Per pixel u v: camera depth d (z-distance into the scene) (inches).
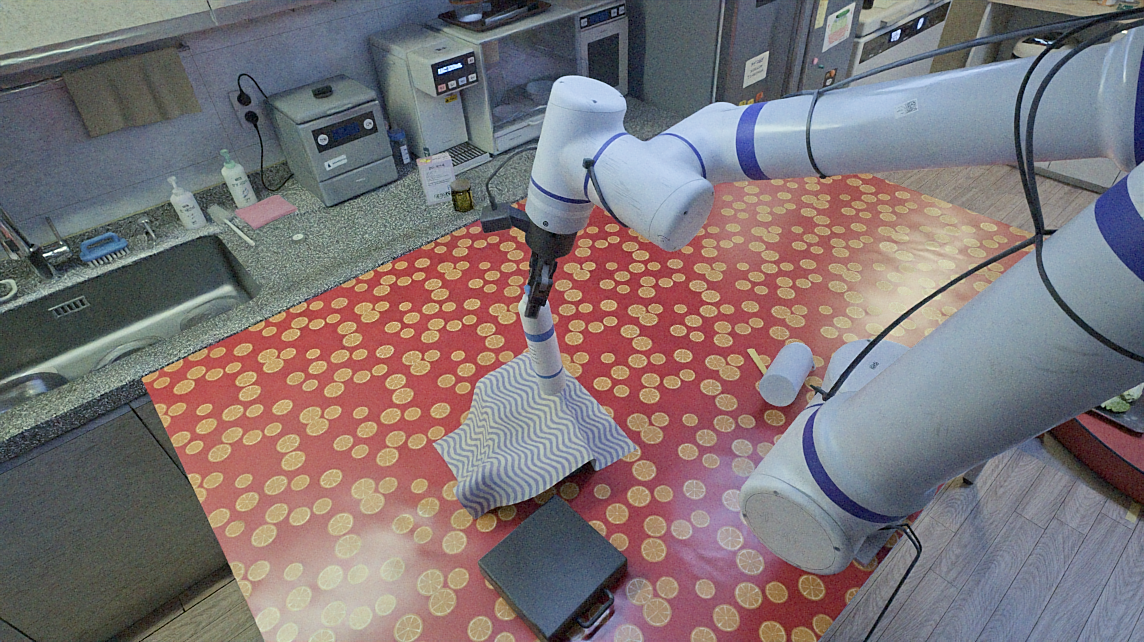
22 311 67.83
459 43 78.70
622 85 99.86
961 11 152.49
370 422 49.73
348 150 76.93
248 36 74.73
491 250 66.88
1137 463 84.63
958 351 22.62
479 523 42.61
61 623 65.70
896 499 28.10
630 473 45.07
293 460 47.28
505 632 37.17
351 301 61.38
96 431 58.68
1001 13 138.82
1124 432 88.44
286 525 43.18
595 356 54.16
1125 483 80.52
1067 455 86.10
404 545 41.65
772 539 33.78
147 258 73.43
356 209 78.98
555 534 40.02
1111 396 20.26
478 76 81.20
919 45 132.65
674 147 31.08
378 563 40.79
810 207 70.43
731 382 51.22
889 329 29.18
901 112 25.32
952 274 60.41
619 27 93.70
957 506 81.06
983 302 22.07
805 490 30.47
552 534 40.03
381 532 42.44
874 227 66.92
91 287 71.07
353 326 58.56
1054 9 124.57
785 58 98.73
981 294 22.62
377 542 41.90
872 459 27.20
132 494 64.09
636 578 39.26
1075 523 78.69
